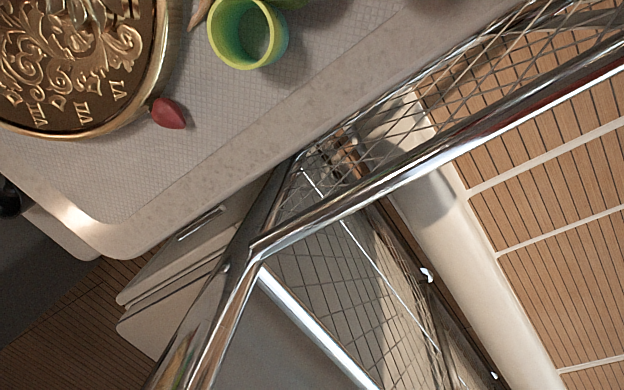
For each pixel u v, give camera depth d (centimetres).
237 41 21.1
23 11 20.4
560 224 146.4
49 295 100.3
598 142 126.0
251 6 20.2
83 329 152.0
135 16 19.8
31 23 20.7
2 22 21.0
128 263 124.2
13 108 24.2
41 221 68.6
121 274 128.1
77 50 21.2
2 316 83.9
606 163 129.8
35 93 23.3
